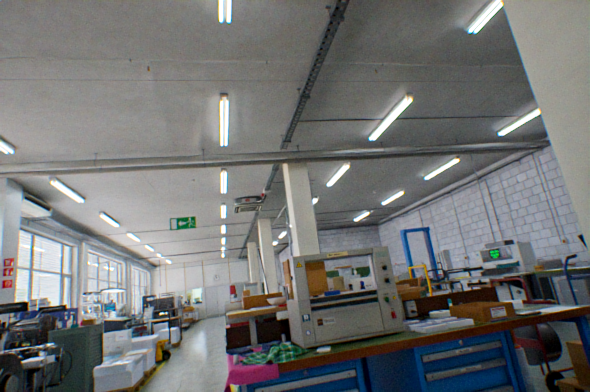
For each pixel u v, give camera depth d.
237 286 29.584
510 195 9.727
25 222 8.624
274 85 4.878
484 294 2.763
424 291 4.854
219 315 23.664
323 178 9.430
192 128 5.767
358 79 5.009
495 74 5.374
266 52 4.186
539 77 1.680
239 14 3.568
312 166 8.372
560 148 1.606
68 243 11.188
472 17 4.069
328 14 3.728
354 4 3.641
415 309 2.558
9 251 6.543
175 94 4.774
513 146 8.139
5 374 3.312
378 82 5.156
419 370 1.786
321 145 7.190
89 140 5.701
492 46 4.667
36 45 3.611
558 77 1.590
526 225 9.298
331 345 1.917
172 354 8.554
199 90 4.758
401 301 2.526
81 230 11.478
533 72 1.709
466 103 6.204
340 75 4.854
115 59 3.892
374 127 6.676
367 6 3.691
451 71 5.128
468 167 10.271
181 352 8.693
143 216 10.794
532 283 6.948
